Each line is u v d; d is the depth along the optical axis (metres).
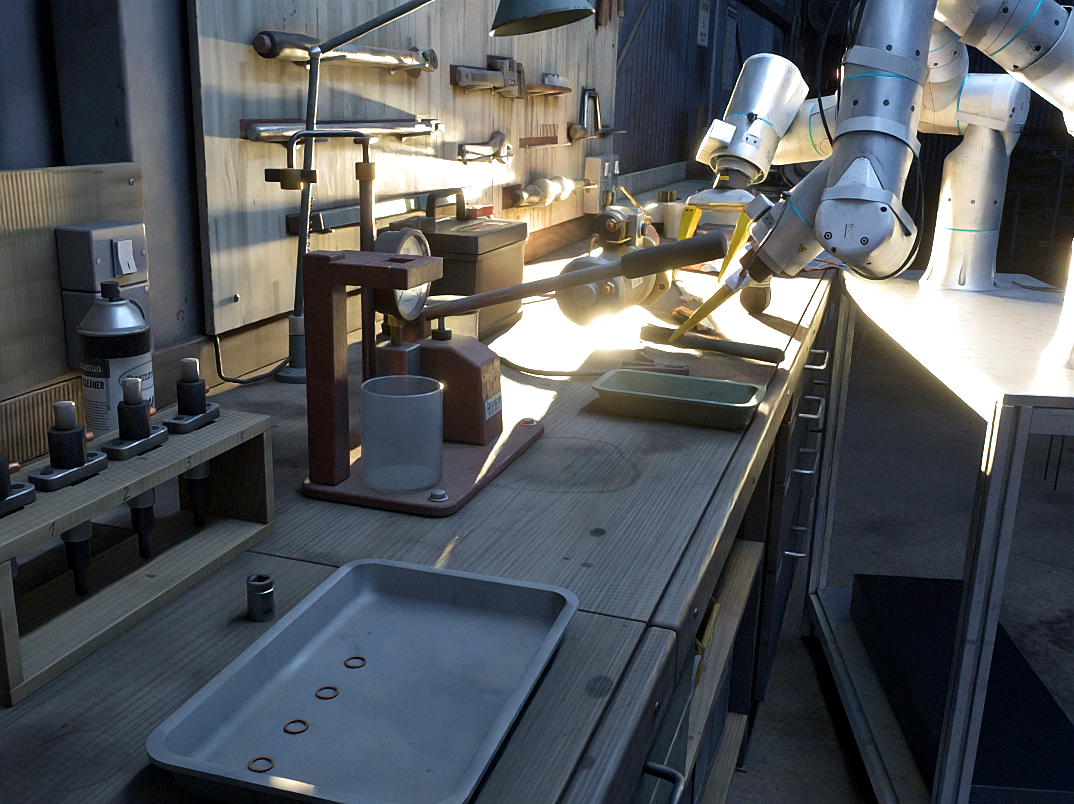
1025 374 1.480
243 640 0.744
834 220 1.379
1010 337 1.722
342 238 1.626
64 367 1.118
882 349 5.950
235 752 0.612
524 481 1.071
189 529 0.901
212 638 0.746
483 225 1.736
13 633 0.650
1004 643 2.167
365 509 0.986
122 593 0.783
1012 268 9.223
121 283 1.120
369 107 1.661
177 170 1.283
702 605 0.894
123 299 1.018
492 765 0.613
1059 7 1.457
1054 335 1.748
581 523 0.969
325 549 0.897
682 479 1.090
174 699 0.670
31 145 1.198
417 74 1.808
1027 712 1.920
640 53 3.841
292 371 1.409
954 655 1.518
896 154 1.370
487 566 0.874
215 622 0.768
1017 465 1.402
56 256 1.089
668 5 4.200
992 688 1.996
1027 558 3.208
